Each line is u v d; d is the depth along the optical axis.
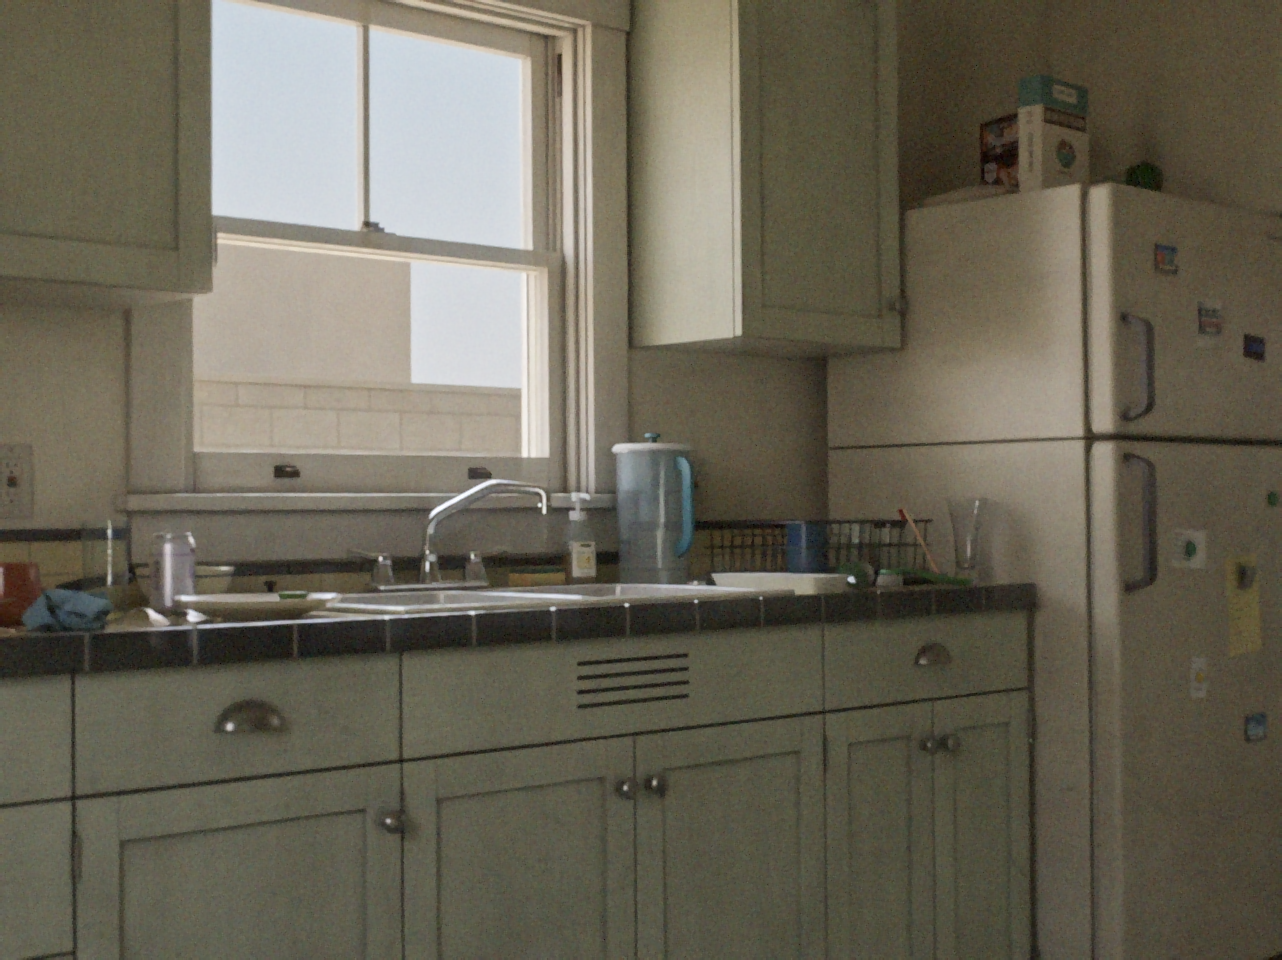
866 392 4.091
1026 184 3.902
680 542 3.654
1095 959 3.665
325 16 3.511
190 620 2.547
